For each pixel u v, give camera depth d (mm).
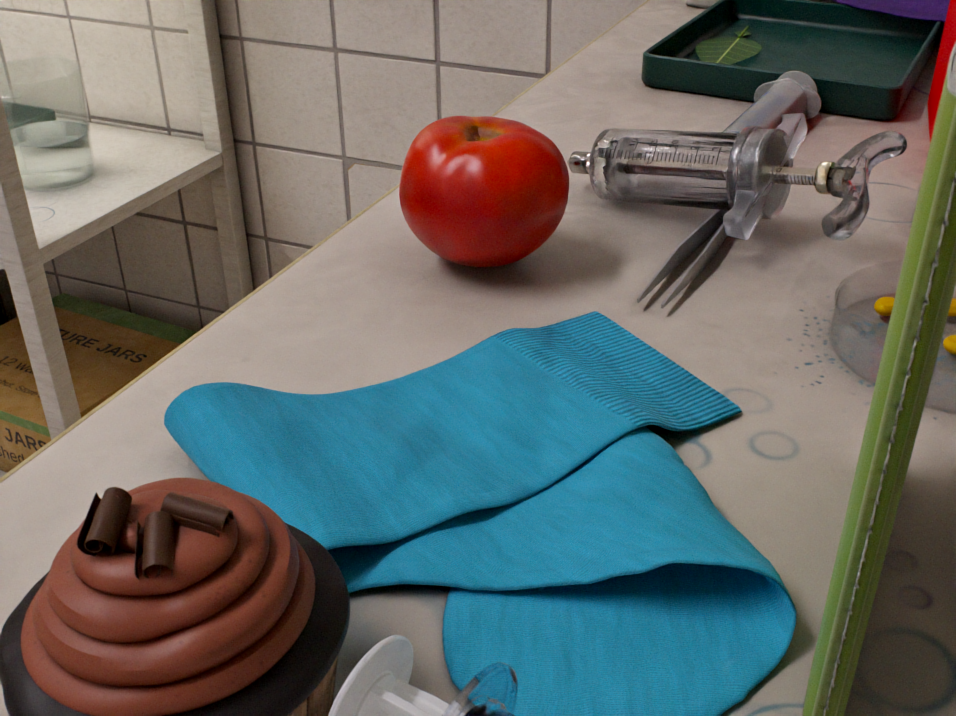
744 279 411
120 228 1698
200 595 184
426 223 389
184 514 191
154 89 1534
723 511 289
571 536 266
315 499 266
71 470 303
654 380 342
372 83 1387
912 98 613
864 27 731
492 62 1307
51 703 183
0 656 194
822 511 289
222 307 1696
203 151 1499
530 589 259
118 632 180
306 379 346
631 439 300
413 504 275
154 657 180
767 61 668
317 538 255
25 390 1508
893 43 709
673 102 603
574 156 477
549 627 248
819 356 361
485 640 244
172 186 1414
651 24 761
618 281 408
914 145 544
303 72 1421
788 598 243
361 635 249
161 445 313
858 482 189
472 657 240
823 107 585
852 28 734
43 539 277
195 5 1394
